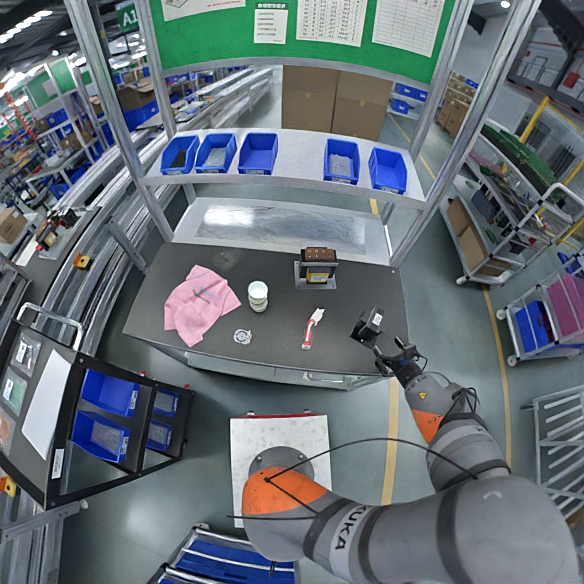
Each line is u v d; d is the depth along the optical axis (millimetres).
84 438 595
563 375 1223
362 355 731
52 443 269
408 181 674
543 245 2323
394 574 101
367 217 1087
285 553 232
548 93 3890
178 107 2165
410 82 502
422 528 120
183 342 733
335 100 1862
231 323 779
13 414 299
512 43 159
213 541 682
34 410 325
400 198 625
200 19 374
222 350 727
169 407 1108
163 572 349
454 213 1915
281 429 727
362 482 1022
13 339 415
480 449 206
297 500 267
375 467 1071
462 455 216
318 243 977
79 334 432
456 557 71
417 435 1162
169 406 1120
